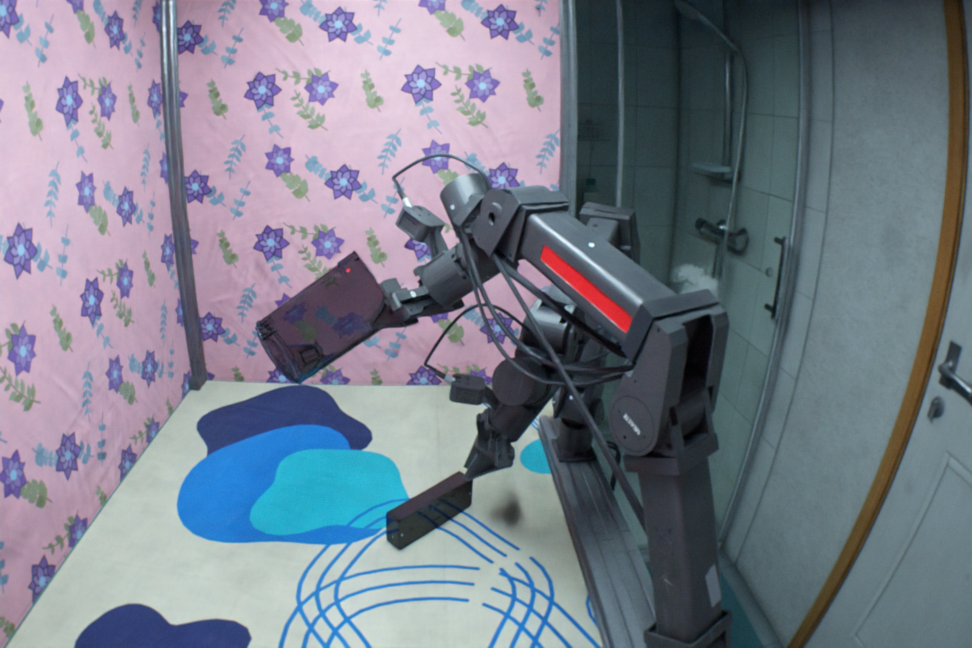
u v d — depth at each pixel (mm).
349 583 733
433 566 762
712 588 397
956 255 761
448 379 789
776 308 1380
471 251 647
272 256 1276
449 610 675
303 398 1280
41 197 757
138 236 1081
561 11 1075
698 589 391
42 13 717
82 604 648
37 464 709
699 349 450
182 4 1146
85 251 884
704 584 395
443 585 723
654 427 406
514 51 1128
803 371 1354
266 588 720
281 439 1114
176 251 1258
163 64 1153
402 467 1015
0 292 660
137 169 1072
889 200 992
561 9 1074
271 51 1162
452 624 650
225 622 652
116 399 967
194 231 1274
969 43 636
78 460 820
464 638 624
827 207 1252
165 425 1155
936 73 768
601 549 712
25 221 719
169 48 1144
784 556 1294
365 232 1248
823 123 1231
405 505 818
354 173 1217
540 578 718
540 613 653
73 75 823
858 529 975
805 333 1348
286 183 1232
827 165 1232
